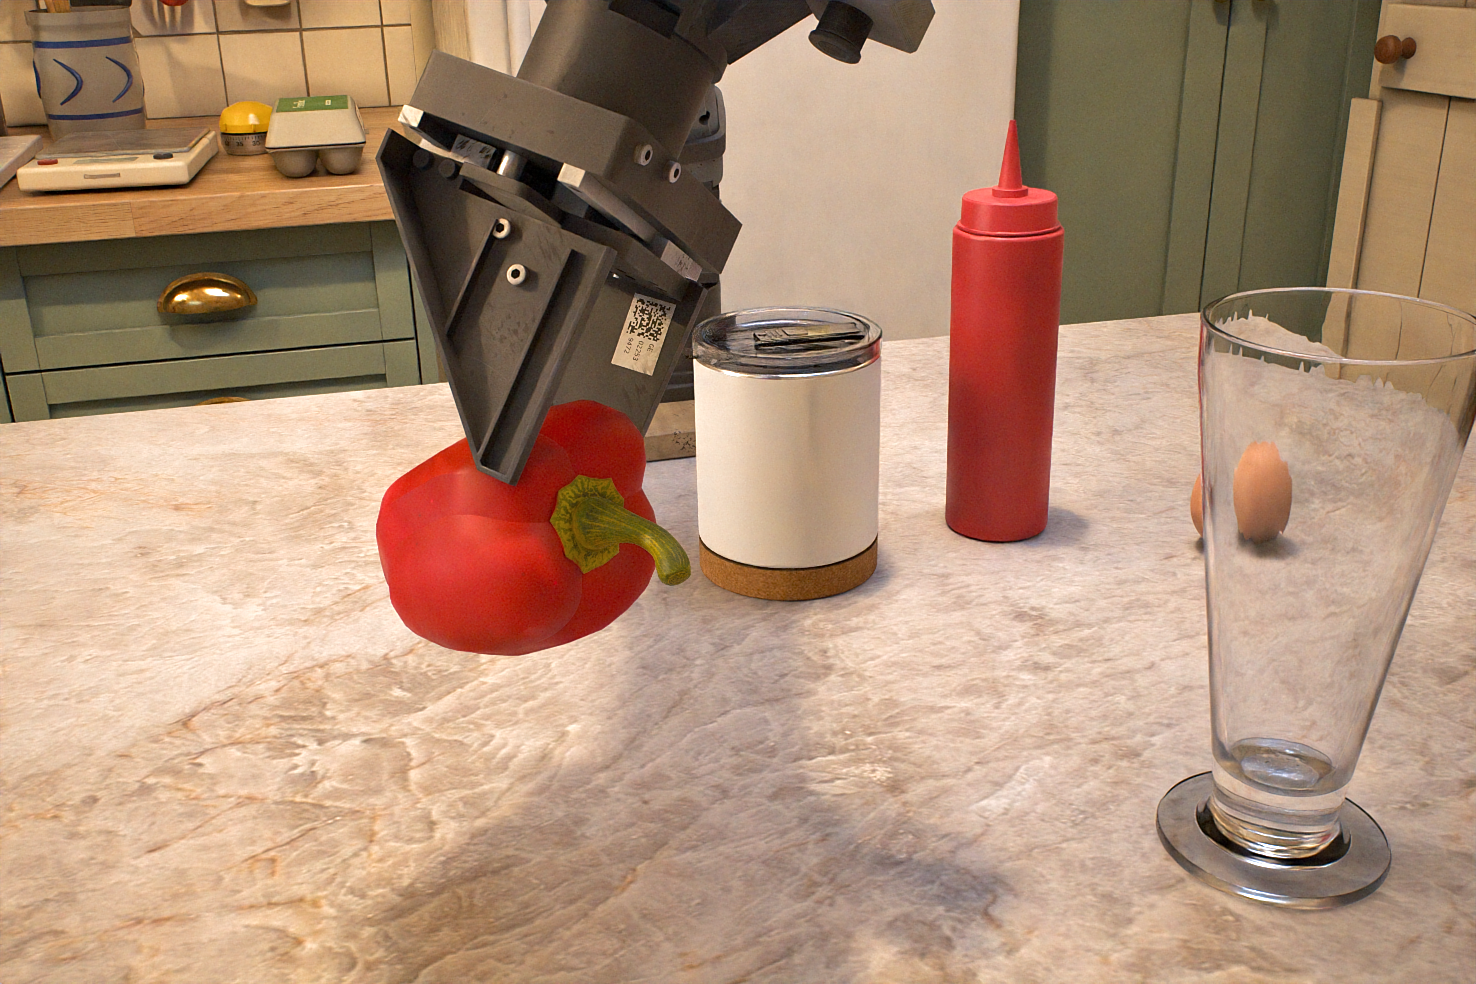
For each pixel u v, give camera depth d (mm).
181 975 454
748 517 672
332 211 1541
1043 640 642
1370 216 1923
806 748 566
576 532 424
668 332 477
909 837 511
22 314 1541
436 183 430
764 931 467
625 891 487
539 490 418
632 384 479
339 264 1609
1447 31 1744
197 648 653
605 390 481
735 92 1547
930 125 1613
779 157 1584
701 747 568
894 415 921
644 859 503
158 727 591
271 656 645
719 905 479
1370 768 544
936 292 1687
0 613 690
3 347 1549
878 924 469
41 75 1810
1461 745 557
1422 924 463
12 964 460
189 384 1609
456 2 1589
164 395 1615
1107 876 489
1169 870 491
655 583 704
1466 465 822
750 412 652
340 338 1631
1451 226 1808
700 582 704
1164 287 2016
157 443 904
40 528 784
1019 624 657
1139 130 1928
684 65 439
